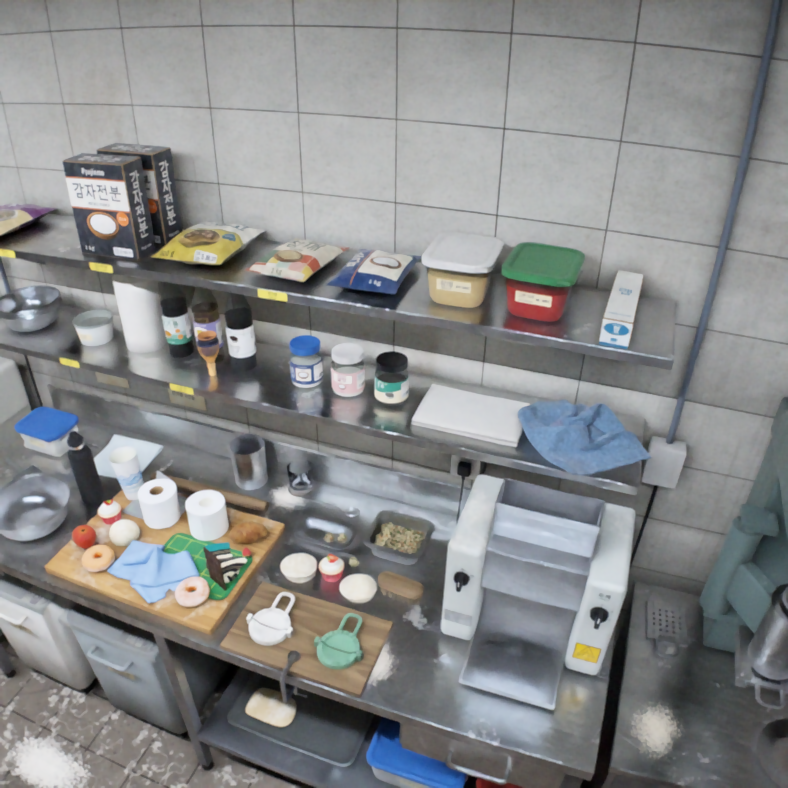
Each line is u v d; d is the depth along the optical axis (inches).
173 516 78.40
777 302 56.50
